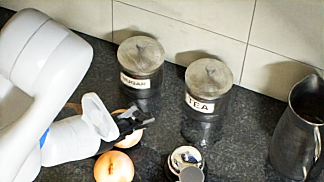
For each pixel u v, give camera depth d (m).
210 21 1.505
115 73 1.646
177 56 1.639
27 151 0.925
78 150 1.258
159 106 1.603
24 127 0.893
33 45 0.859
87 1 1.607
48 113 0.892
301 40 1.442
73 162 1.530
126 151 1.545
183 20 1.535
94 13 1.631
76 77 0.882
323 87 1.418
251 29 1.475
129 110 1.330
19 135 0.897
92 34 1.696
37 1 1.675
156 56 1.545
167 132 1.570
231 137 1.566
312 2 1.349
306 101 1.470
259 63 1.548
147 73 1.542
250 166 1.531
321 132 1.386
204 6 1.476
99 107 1.257
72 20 1.682
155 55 1.544
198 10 1.493
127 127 1.358
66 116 1.587
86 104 1.264
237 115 1.594
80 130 1.258
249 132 1.573
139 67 1.534
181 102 1.609
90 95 1.261
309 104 1.479
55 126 1.235
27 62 0.863
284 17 1.410
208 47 1.573
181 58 1.639
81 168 1.523
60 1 1.643
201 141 1.560
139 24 1.602
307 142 1.410
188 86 1.526
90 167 1.524
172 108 1.601
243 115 1.595
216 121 1.586
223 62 1.592
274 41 1.476
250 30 1.479
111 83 1.632
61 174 1.515
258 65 1.554
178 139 1.561
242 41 1.515
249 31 1.482
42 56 0.860
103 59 1.666
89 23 1.667
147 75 1.545
